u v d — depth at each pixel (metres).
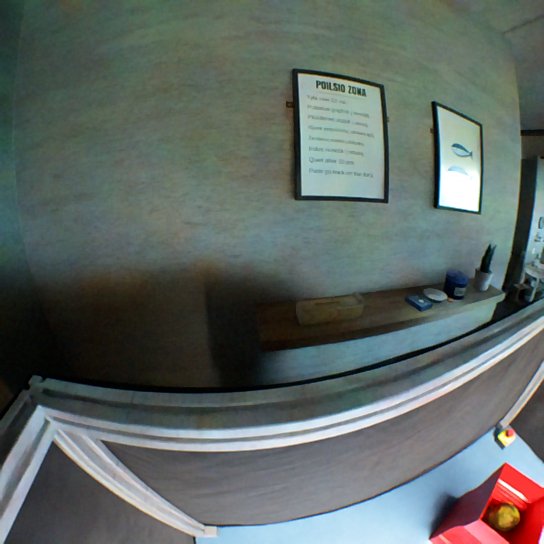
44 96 0.445
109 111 0.546
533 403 0.491
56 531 0.084
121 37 0.434
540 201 2.375
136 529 0.207
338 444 0.265
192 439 0.159
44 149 0.529
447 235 0.869
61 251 0.683
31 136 0.491
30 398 0.131
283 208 0.754
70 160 0.576
